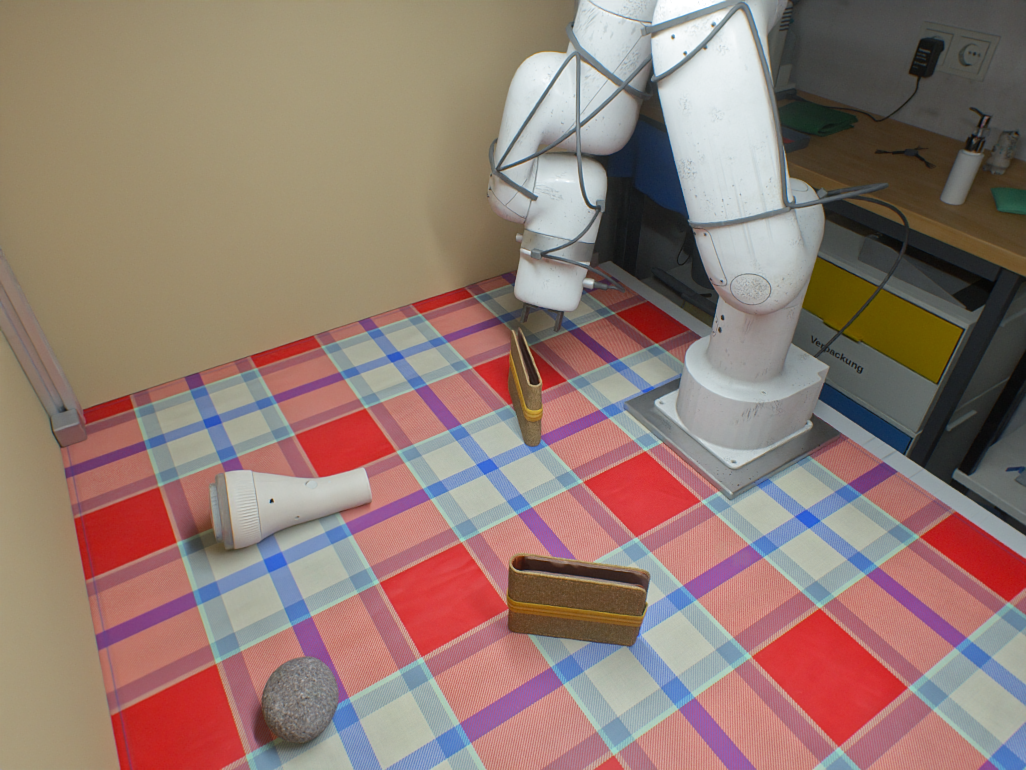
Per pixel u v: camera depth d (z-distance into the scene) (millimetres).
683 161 536
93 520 707
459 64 863
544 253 718
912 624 614
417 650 595
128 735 541
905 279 1249
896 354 1275
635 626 574
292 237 866
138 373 852
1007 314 1219
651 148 1518
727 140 506
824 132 1422
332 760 526
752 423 734
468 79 880
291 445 790
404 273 984
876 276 1267
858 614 621
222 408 840
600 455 777
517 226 1049
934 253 1140
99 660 587
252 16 715
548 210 716
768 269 551
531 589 562
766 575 654
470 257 1033
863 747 533
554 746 534
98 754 482
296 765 523
